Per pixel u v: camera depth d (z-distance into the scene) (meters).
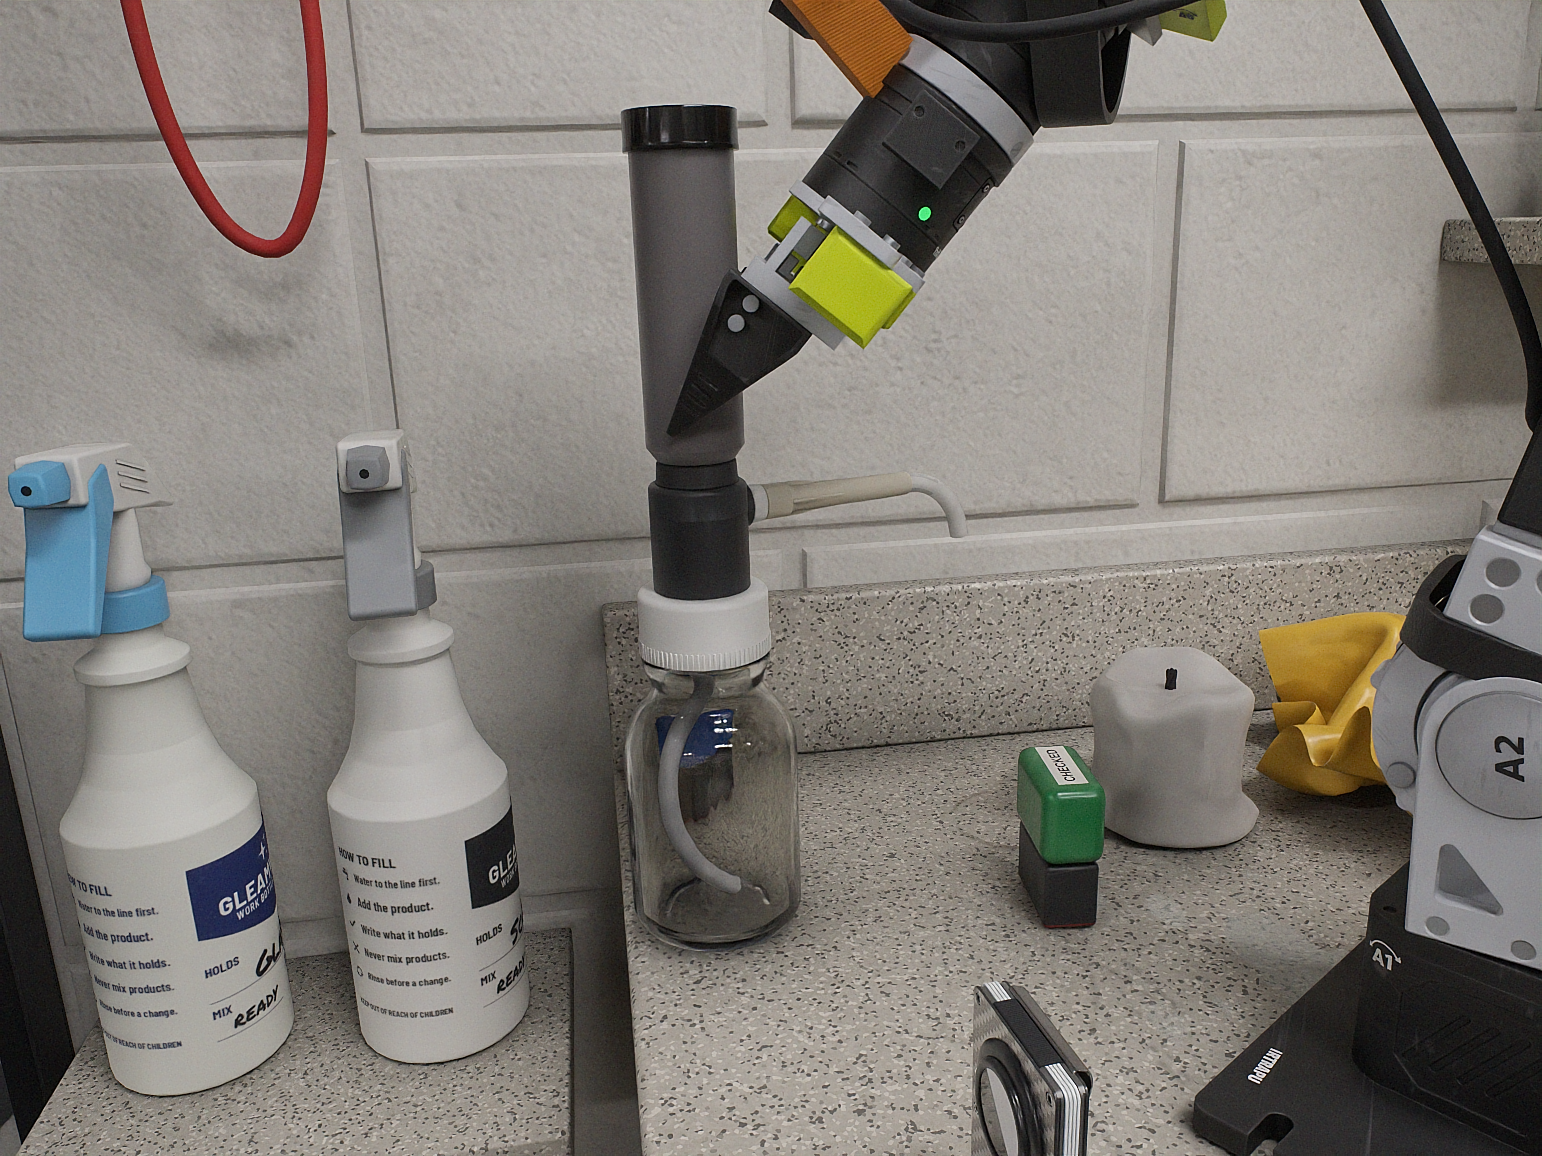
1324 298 0.664
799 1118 0.397
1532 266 0.678
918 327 0.634
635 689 0.642
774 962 0.481
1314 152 0.641
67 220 0.558
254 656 0.626
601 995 0.711
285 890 0.663
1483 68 0.643
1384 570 0.694
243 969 0.567
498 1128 0.539
